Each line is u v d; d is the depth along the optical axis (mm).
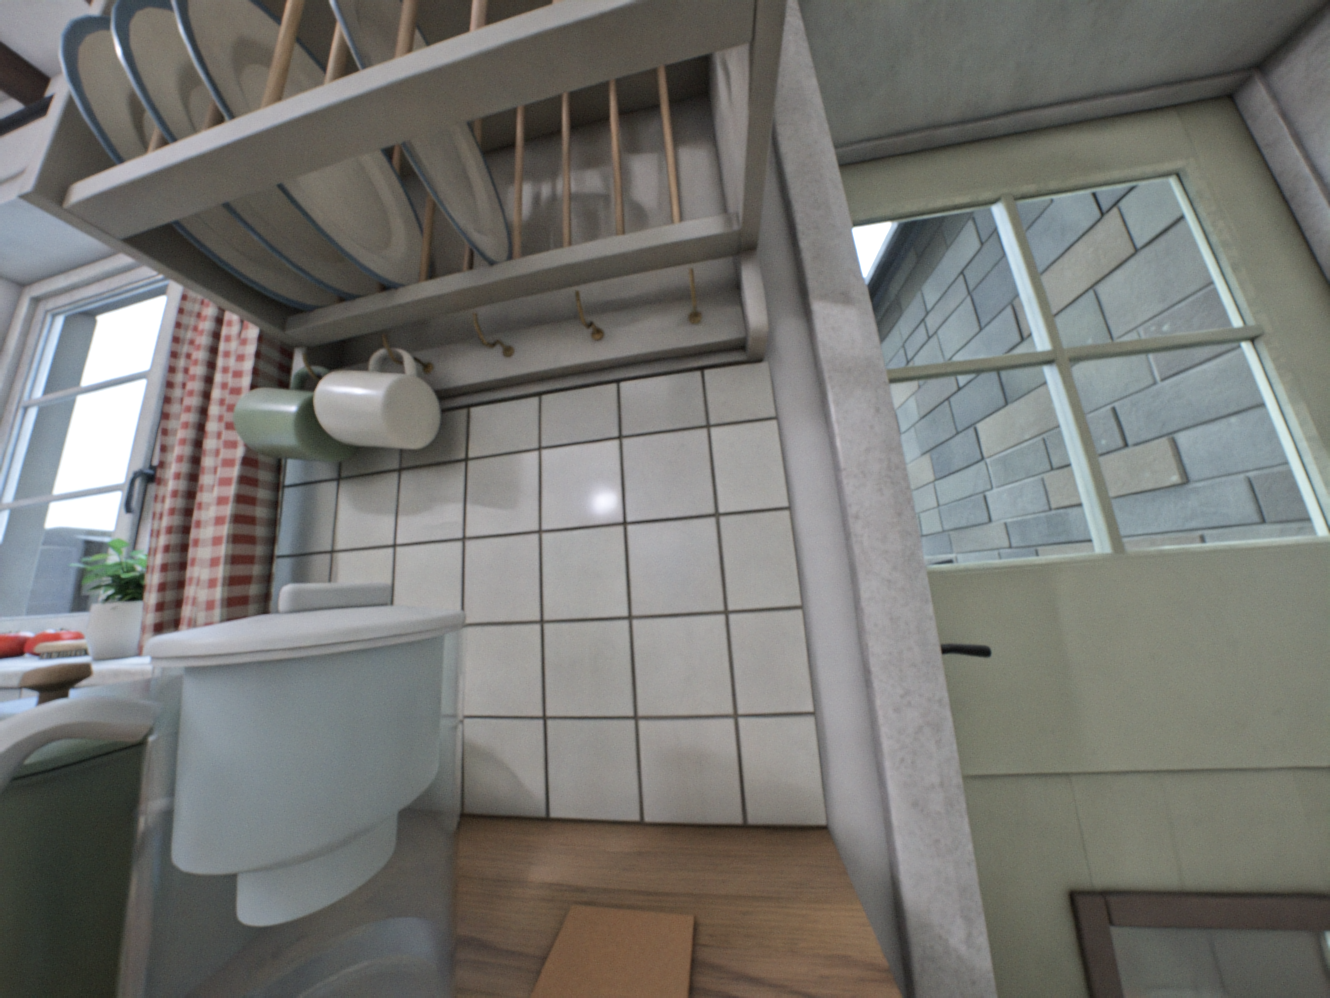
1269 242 572
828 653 356
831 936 224
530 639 396
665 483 401
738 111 291
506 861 310
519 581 410
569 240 397
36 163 263
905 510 350
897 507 348
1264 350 560
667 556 388
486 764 382
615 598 389
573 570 402
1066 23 537
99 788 179
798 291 425
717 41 217
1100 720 507
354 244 365
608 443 420
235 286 385
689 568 382
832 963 208
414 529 444
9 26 807
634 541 396
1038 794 512
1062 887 489
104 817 180
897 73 593
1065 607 538
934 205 692
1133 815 489
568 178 413
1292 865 450
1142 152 634
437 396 460
